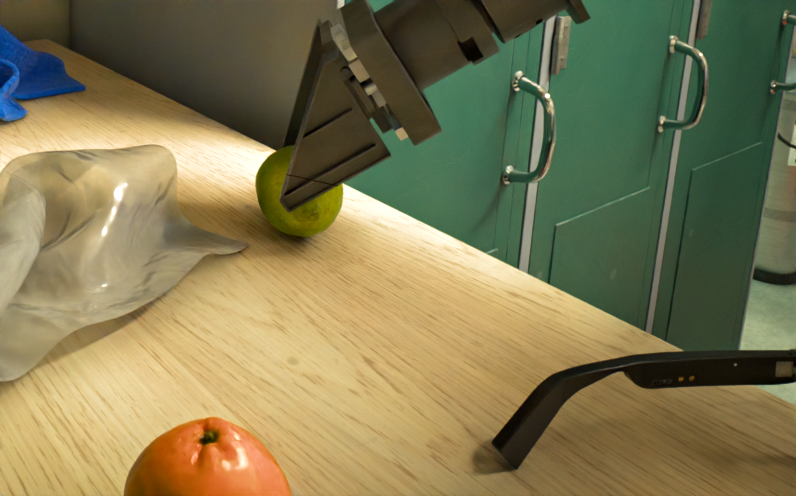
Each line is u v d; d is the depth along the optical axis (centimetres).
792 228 219.9
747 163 117.6
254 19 77.0
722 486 33.9
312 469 34.5
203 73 85.1
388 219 57.3
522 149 86.3
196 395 39.0
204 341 43.2
